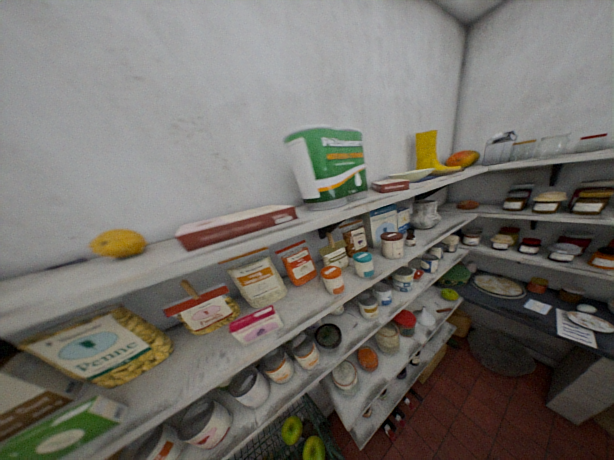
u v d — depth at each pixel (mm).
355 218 708
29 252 288
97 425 238
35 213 280
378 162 688
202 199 400
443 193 1098
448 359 1264
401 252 561
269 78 404
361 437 731
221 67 353
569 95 641
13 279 274
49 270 274
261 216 306
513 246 928
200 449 377
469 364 1212
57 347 253
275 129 443
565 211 706
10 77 238
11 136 250
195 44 324
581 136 662
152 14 288
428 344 1053
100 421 238
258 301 440
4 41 229
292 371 491
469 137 913
